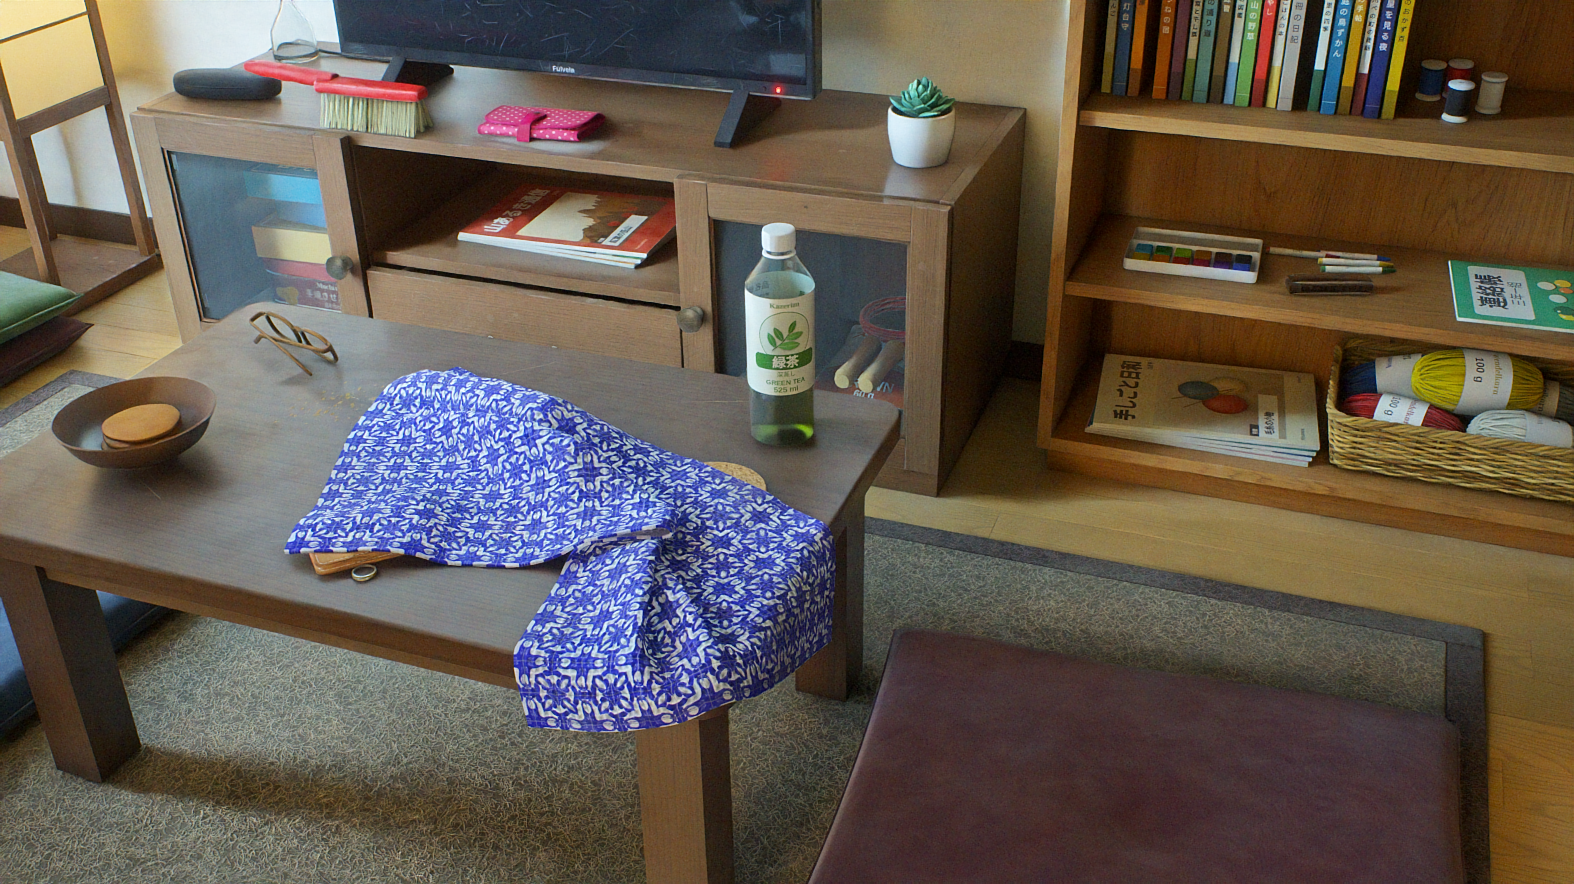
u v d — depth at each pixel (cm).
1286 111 181.4
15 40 238.9
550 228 219.2
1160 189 209.8
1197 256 196.7
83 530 137.5
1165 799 143.5
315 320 175.3
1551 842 148.2
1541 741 160.7
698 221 193.3
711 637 119.2
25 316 234.1
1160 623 178.1
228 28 255.1
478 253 216.0
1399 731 152.4
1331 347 211.9
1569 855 146.7
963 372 202.1
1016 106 214.3
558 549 132.0
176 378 153.2
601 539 130.1
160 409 149.9
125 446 145.4
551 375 162.5
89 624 151.2
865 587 185.2
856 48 218.5
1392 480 193.4
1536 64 186.2
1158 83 185.4
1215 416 203.4
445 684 170.3
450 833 150.2
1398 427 188.5
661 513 132.9
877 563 189.6
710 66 203.2
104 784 157.0
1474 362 189.9
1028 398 228.0
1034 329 229.5
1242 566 189.3
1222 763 147.4
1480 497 189.6
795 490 141.7
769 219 189.6
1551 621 178.7
